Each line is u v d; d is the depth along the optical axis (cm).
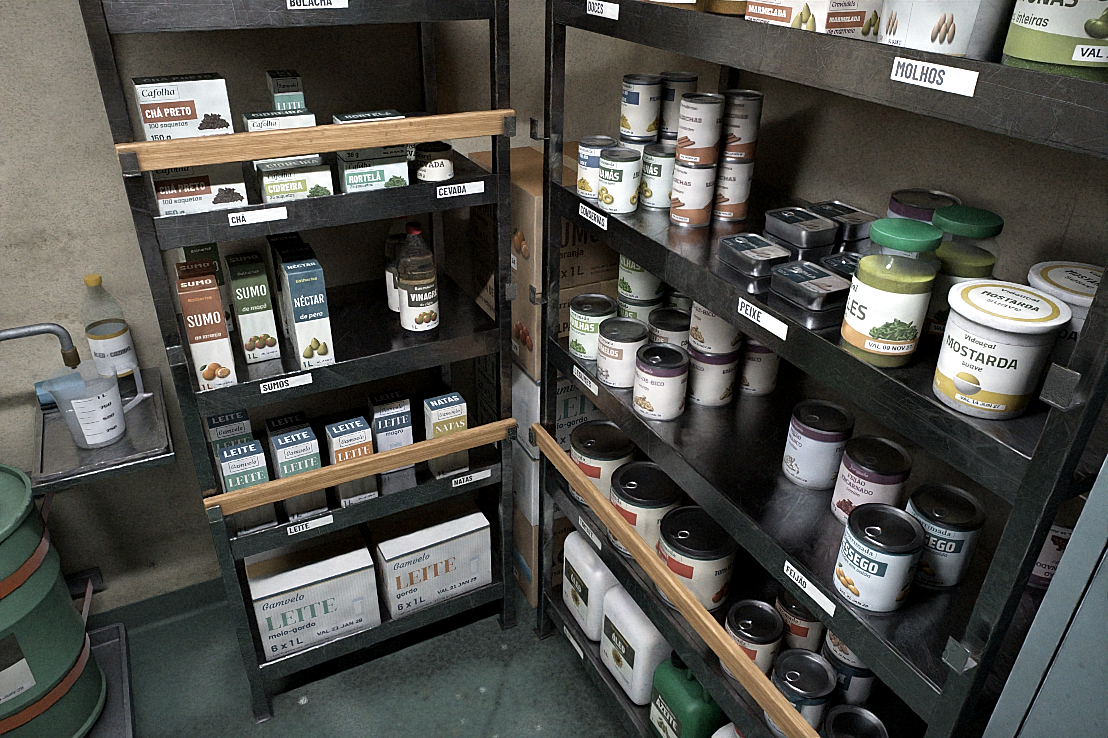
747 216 150.3
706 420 153.3
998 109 75.1
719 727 169.5
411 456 181.2
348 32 179.4
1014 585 84.6
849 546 110.1
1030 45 74.5
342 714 201.2
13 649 166.4
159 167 131.1
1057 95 70.1
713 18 107.2
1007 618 87.9
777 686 132.8
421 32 183.6
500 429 189.8
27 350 178.2
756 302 111.8
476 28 192.1
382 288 203.7
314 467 177.7
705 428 150.9
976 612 89.3
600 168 146.9
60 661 178.1
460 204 161.7
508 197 165.7
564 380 197.6
